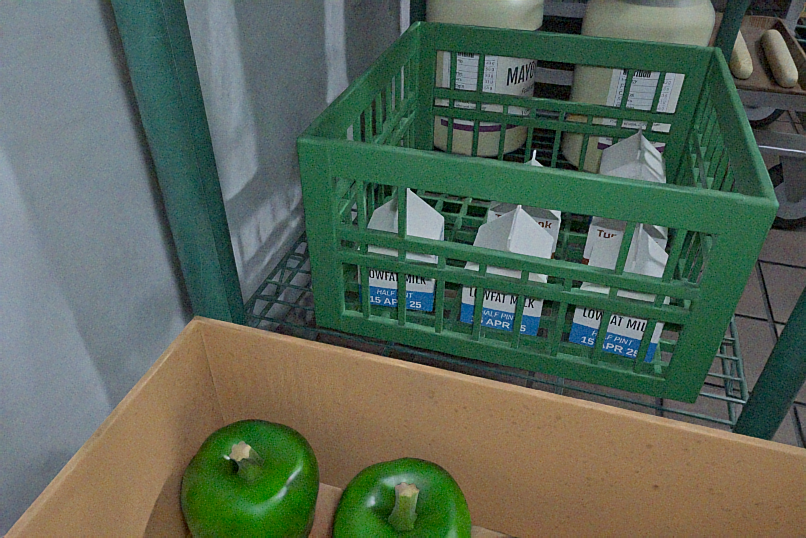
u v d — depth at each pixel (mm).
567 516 373
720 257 415
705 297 436
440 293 506
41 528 272
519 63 778
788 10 1283
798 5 1272
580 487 354
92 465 297
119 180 434
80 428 443
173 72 332
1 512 388
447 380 334
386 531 323
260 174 627
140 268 474
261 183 632
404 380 344
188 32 408
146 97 331
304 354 356
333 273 524
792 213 1048
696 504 334
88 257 419
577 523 374
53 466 424
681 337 463
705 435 304
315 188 478
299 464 351
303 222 751
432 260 534
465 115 753
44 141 368
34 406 398
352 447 396
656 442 316
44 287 388
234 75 549
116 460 315
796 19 1287
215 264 408
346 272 603
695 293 437
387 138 676
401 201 464
